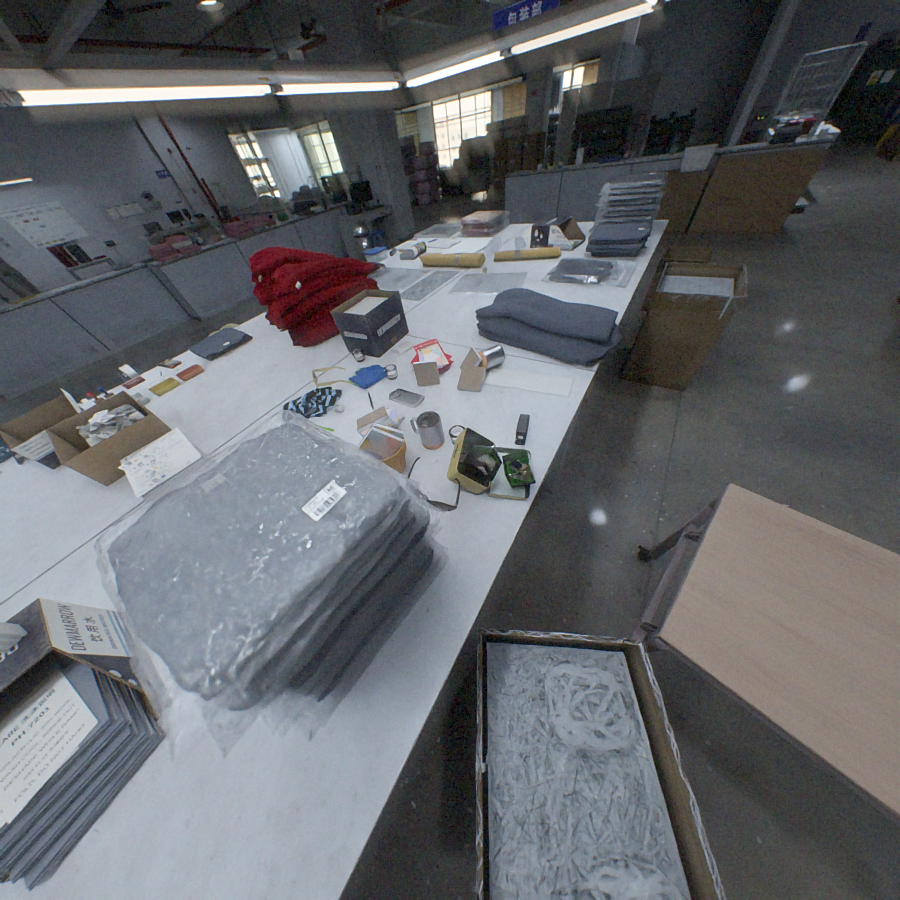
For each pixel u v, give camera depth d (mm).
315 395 1234
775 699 598
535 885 542
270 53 7212
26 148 7541
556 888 533
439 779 1056
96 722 508
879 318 2495
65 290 3914
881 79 6421
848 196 4716
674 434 1961
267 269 1669
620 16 1588
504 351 1323
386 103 5350
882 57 6262
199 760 526
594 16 1607
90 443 1113
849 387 2027
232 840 457
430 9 8850
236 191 11303
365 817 454
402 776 1073
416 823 995
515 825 588
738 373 2275
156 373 1682
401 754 496
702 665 648
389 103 5398
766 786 947
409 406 1139
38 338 3871
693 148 4173
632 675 730
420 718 523
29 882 440
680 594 745
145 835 473
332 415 1174
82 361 4253
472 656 1288
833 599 695
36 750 493
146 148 9147
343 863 428
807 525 814
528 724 682
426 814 1005
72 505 1027
